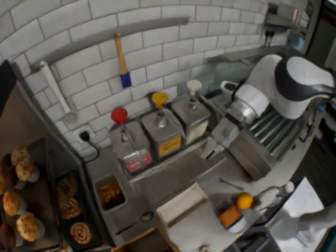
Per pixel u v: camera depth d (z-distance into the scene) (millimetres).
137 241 477
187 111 622
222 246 451
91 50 393
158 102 476
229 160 693
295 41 885
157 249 458
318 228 336
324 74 160
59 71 375
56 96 421
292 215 517
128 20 385
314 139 1795
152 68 575
